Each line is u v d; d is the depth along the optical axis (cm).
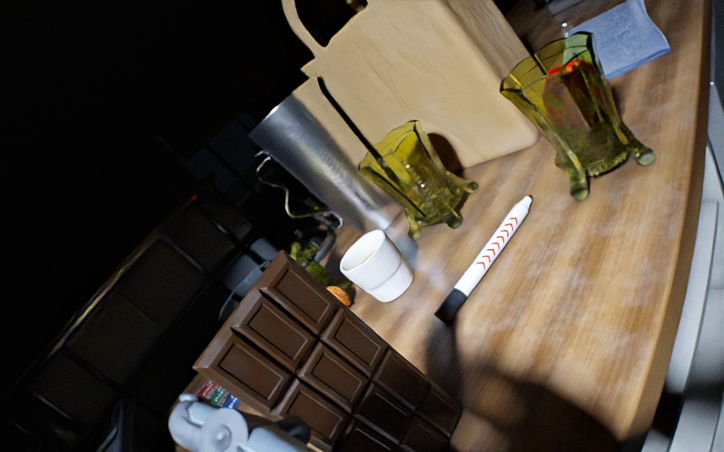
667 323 20.1
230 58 548.7
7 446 321.9
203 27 452.2
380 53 46.8
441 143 53.4
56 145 370.8
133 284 106.1
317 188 56.2
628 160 31.0
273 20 464.7
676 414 35.2
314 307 19.8
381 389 21.4
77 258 432.5
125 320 100.6
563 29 70.4
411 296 40.7
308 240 68.2
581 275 26.6
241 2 468.1
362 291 49.2
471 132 49.2
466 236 41.7
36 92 259.1
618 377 19.2
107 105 409.8
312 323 19.4
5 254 388.1
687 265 22.8
